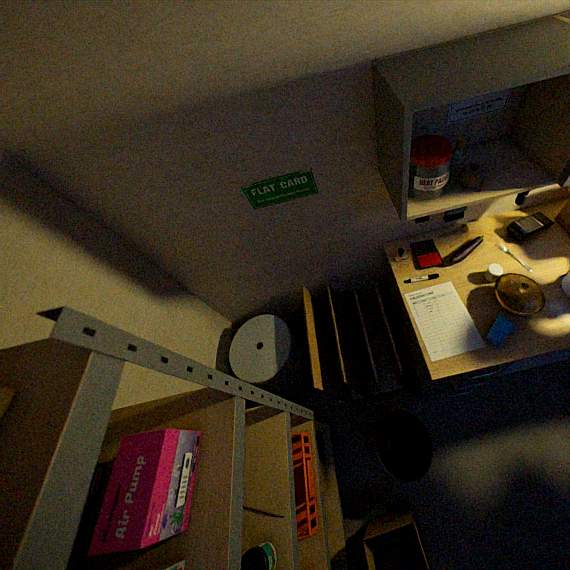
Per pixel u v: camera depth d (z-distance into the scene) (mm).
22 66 634
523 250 1281
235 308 1694
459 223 1433
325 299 1785
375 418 1696
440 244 1371
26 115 710
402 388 1753
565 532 1307
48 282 795
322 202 1139
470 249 1288
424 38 741
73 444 304
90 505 570
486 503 1405
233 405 655
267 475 868
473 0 695
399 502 1456
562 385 1650
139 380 1016
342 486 1530
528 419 1579
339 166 1014
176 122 791
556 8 743
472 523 1371
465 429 1596
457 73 637
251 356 1469
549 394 1633
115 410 690
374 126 915
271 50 699
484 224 1402
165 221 1064
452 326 1125
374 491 1497
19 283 725
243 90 758
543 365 1726
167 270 1294
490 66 632
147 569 502
